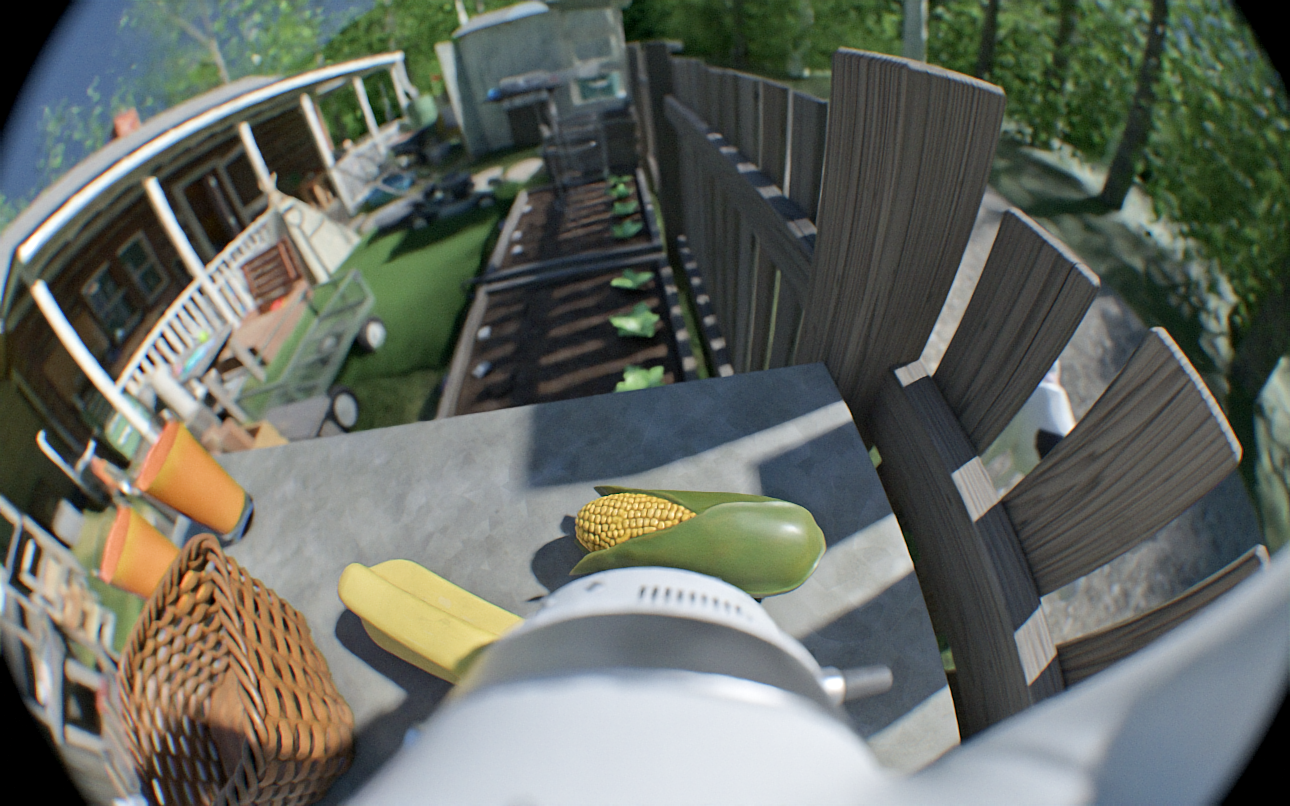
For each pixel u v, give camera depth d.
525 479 0.287
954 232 0.206
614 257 1.624
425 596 0.196
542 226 2.045
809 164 0.437
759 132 0.601
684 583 0.097
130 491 1.373
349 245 3.348
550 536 0.255
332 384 1.846
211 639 0.146
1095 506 0.125
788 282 0.515
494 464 0.298
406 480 0.294
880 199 0.197
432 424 0.332
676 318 1.275
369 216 4.302
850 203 0.232
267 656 0.124
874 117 0.174
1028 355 0.180
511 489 0.282
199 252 2.915
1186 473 0.063
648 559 0.192
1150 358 0.087
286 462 0.318
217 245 4.071
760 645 0.052
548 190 2.313
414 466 0.303
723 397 0.318
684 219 1.742
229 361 2.097
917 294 0.246
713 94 0.770
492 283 1.637
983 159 0.164
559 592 0.102
